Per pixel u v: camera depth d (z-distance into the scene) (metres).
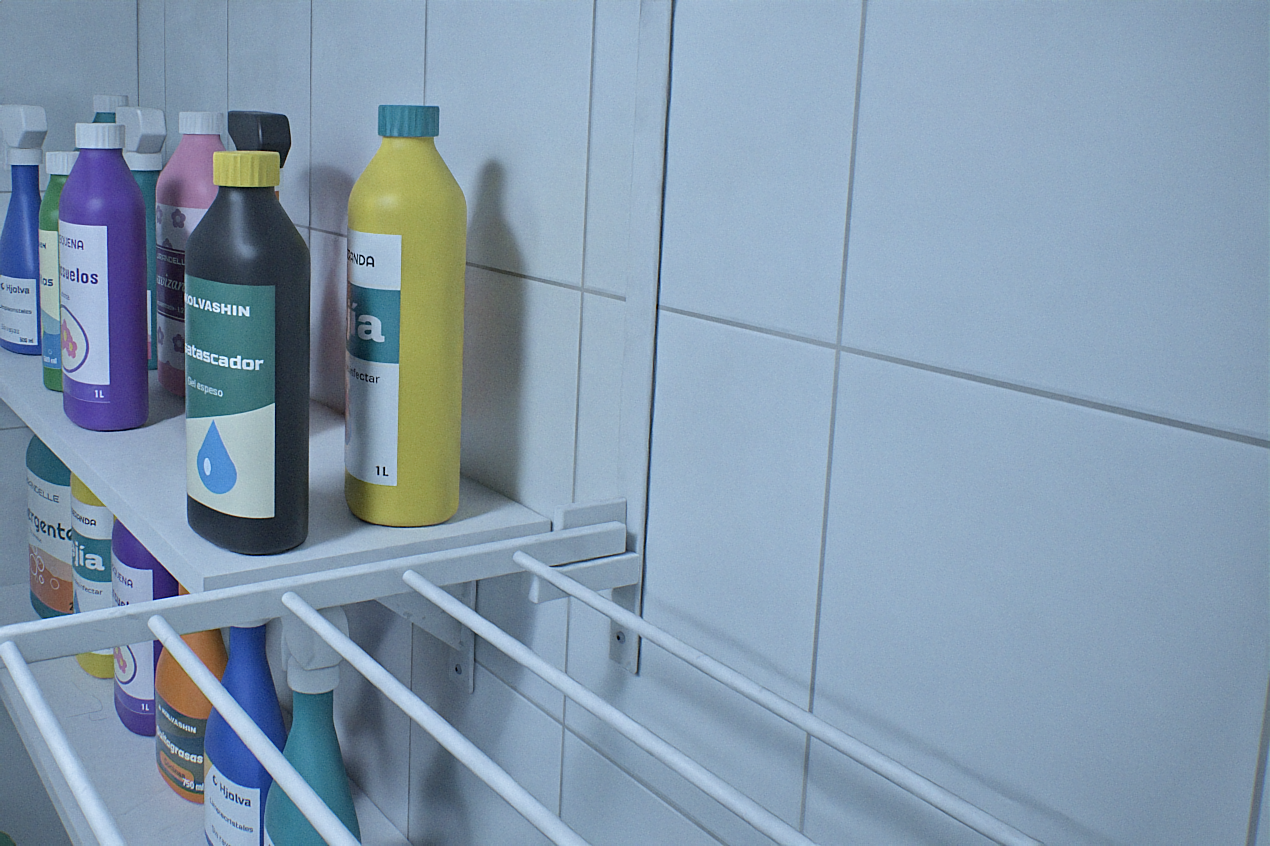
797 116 0.609
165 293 1.126
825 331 0.602
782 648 0.639
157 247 1.139
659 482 0.716
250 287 0.705
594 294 0.759
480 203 0.865
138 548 1.140
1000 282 0.518
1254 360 0.434
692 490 0.692
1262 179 0.428
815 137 0.600
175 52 1.404
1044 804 0.515
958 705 0.549
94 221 0.971
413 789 1.005
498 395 0.860
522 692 0.856
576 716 0.802
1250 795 0.444
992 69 0.516
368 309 0.769
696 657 0.560
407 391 0.770
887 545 0.577
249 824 0.942
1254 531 0.437
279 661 1.240
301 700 0.852
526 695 0.852
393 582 0.652
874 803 0.593
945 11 0.533
